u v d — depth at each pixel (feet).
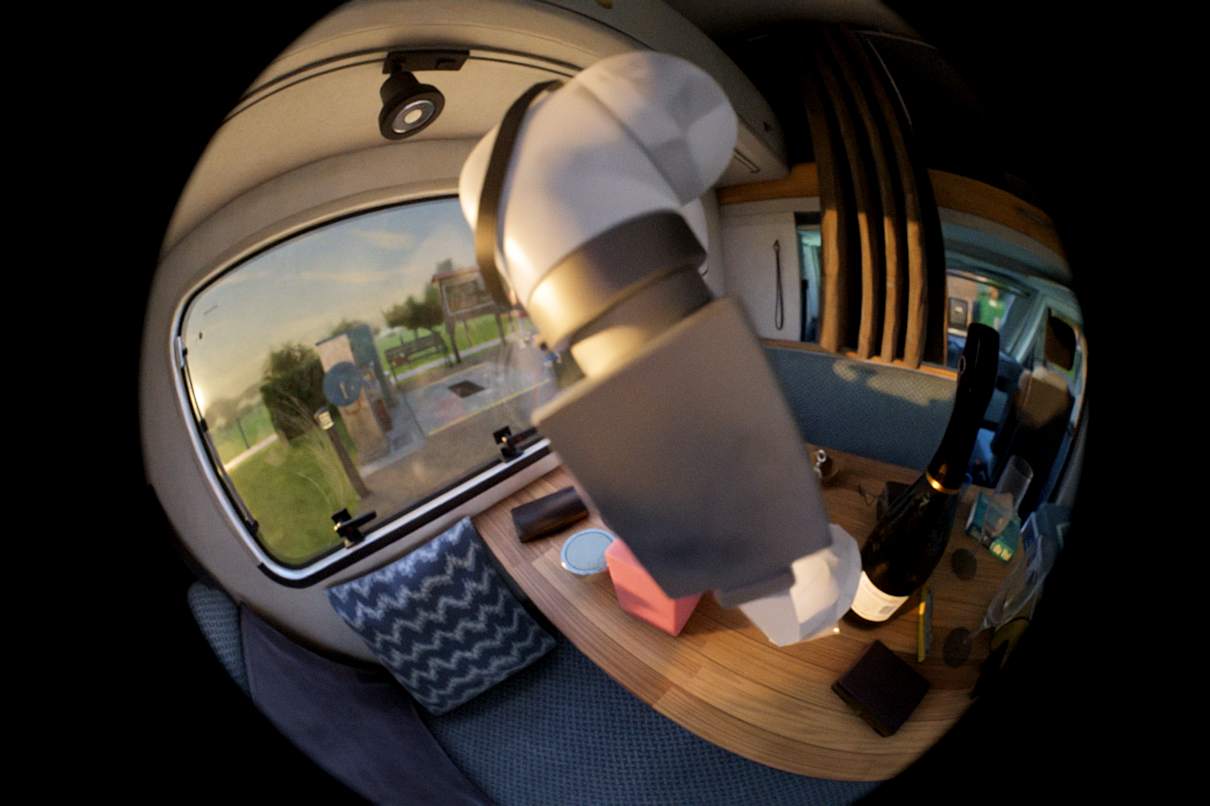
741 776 0.435
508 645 1.221
